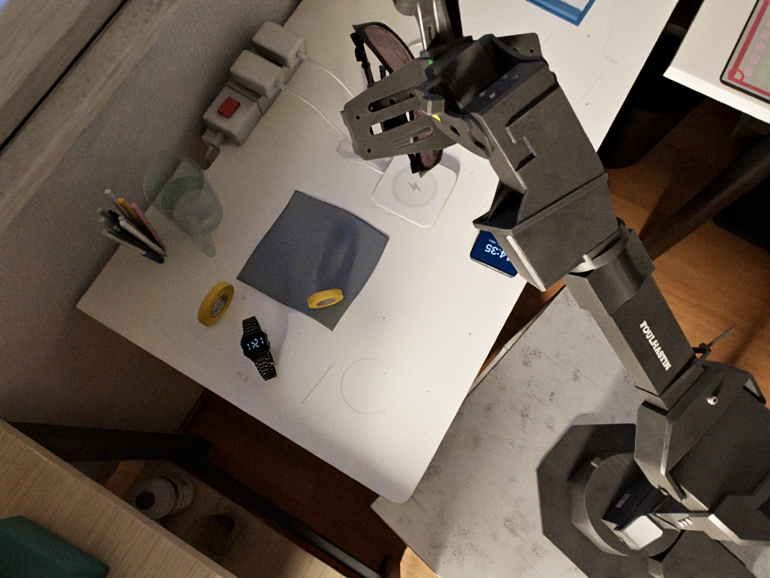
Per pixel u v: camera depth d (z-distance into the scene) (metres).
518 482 0.831
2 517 0.655
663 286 1.602
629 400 0.860
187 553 0.642
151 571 0.637
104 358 0.983
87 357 0.936
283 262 0.832
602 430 0.840
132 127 0.761
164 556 0.641
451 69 0.346
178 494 1.132
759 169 1.062
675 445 0.407
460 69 0.348
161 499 1.084
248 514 1.214
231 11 0.826
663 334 0.391
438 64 0.359
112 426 1.135
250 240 0.843
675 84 1.564
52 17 0.560
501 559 0.804
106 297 0.822
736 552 0.802
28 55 0.557
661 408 0.411
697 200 1.252
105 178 0.763
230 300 0.809
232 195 0.863
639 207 1.667
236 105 0.852
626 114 1.430
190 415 1.473
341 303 0.813
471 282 0.820
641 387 0.412
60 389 0.912
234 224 0.850
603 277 0.358
